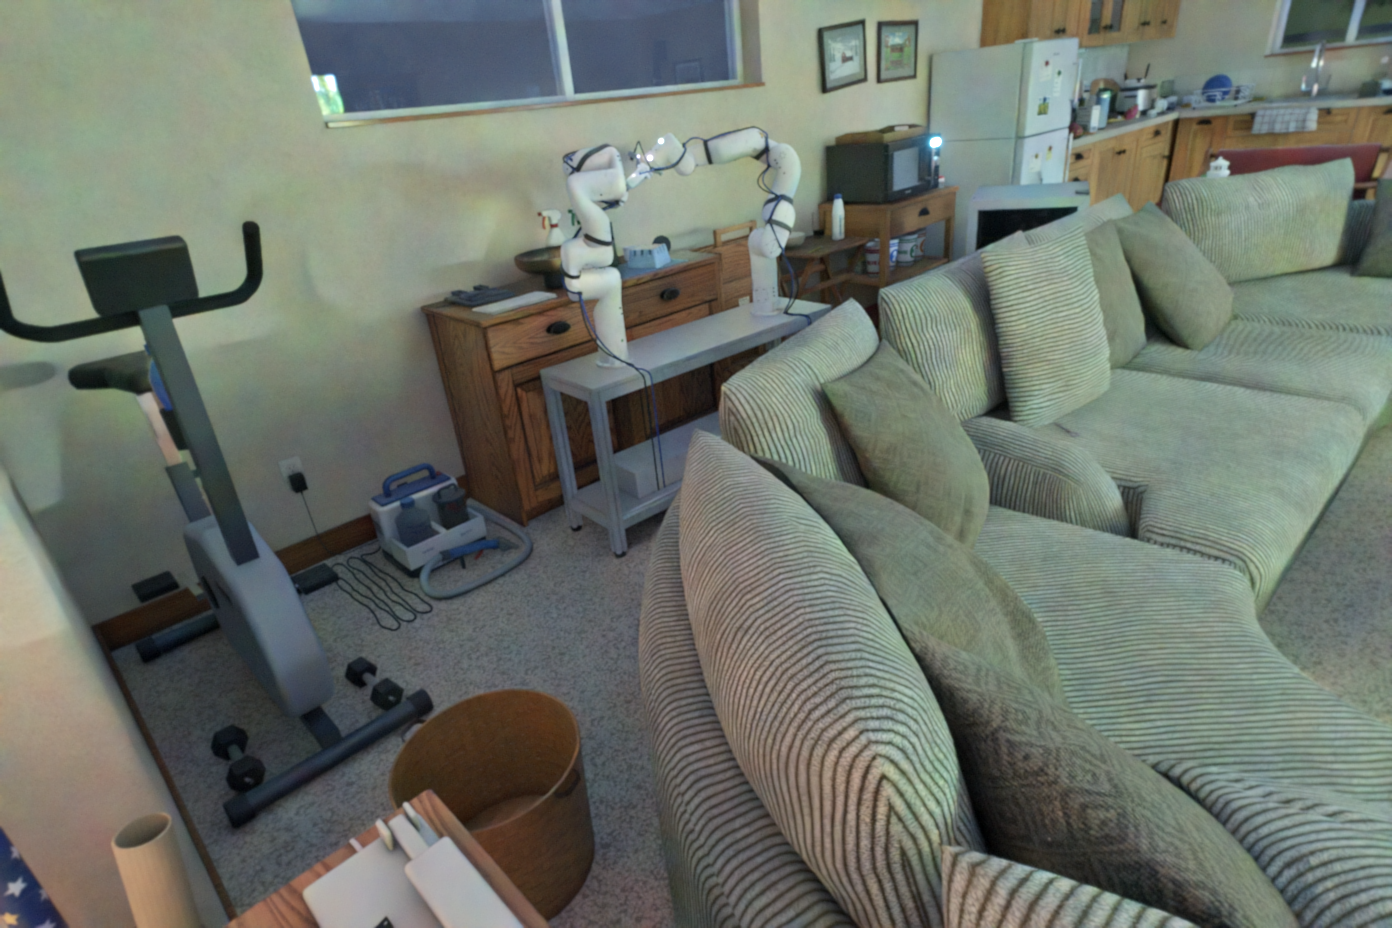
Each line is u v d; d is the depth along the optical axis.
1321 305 2.920
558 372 2.573
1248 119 5.676
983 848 0.813
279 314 2.546
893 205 3.990
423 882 0.716
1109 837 0.659
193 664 2.353
